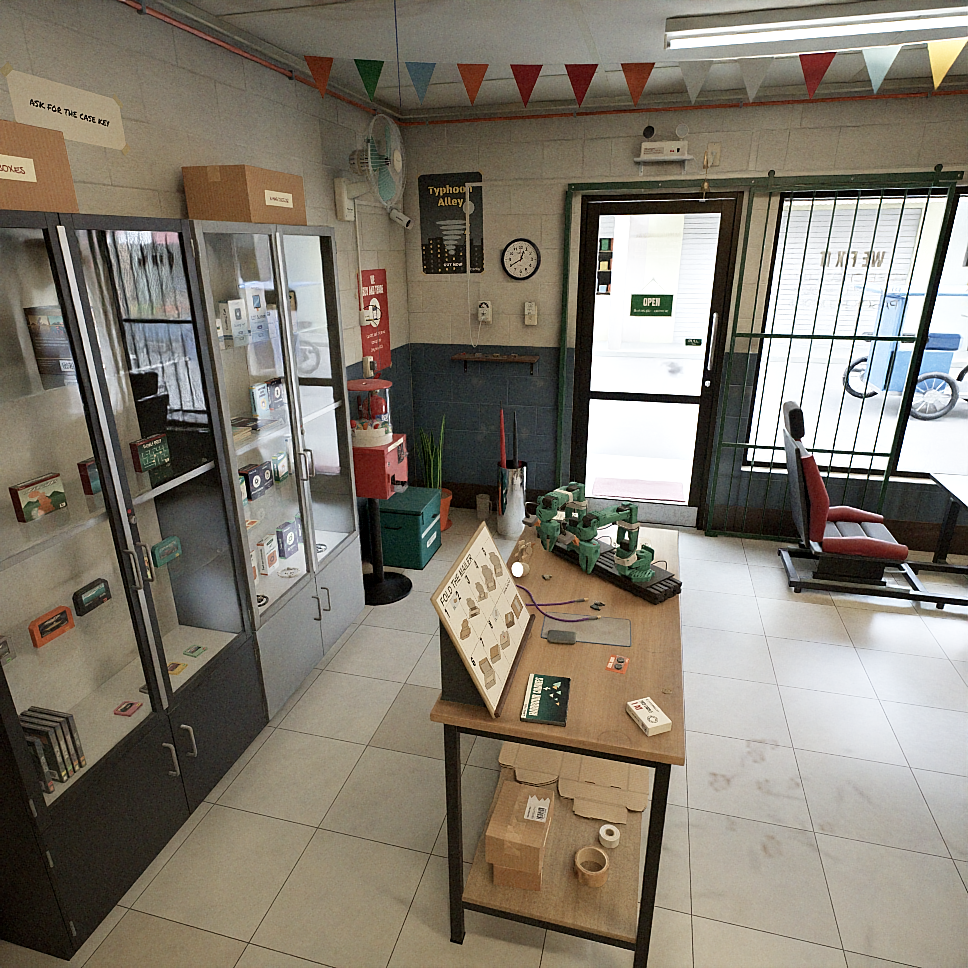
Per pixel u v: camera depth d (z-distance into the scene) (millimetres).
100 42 1925
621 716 1508
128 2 1983
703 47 2768
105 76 1952
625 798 2056
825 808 2247
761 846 2107
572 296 4126
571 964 1766
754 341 3943
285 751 2522
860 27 2293
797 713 2702
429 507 3921
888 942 1815
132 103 2056
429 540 4013
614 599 2007
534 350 4306
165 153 2207
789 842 2120
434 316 4401
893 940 1820
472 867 1842
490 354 4382
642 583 1999
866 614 3419
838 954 1785
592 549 1850
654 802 1476
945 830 2159
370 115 3646
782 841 2124
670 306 4012
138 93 2076
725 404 4040
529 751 2250
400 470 3471
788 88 3448
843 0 2246
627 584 2050
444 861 2065
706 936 1834
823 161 3543
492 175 4002
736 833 2154
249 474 2634
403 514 3821
